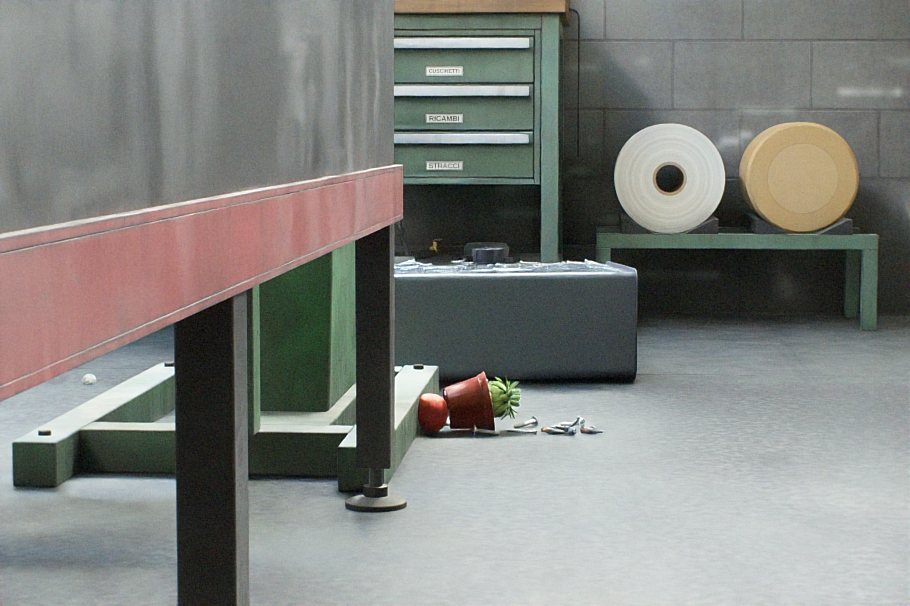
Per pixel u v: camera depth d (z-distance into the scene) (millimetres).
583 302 4039
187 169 1370
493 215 5609
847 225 5098
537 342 4031
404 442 3137
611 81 5547
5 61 947
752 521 2629
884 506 2733
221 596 1549
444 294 3992
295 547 2465
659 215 5184
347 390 3414
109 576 2302
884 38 5476
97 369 4290
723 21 5507
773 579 2289
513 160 4922
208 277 1403
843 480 2936
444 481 2929
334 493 2832
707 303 5584
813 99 5507
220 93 1487
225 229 1466
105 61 1140
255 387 2934
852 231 5100
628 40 5533
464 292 3998
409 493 2832
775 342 4843
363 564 2369
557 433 3375
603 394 3892
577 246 5599
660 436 3359
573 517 2658
